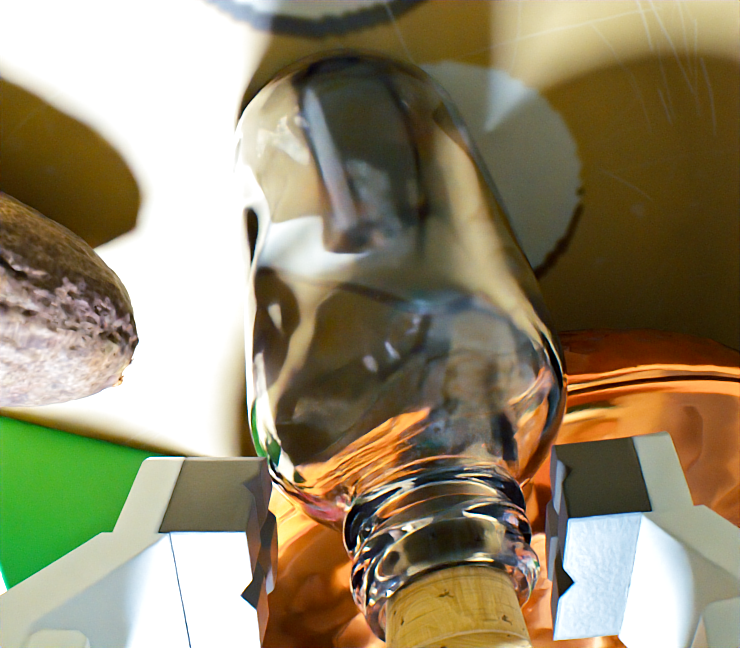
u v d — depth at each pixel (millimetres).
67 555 103
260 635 109
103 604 99
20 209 162
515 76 160
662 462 96
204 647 110
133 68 164
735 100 157
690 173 167
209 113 168
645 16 150
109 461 212
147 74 165
